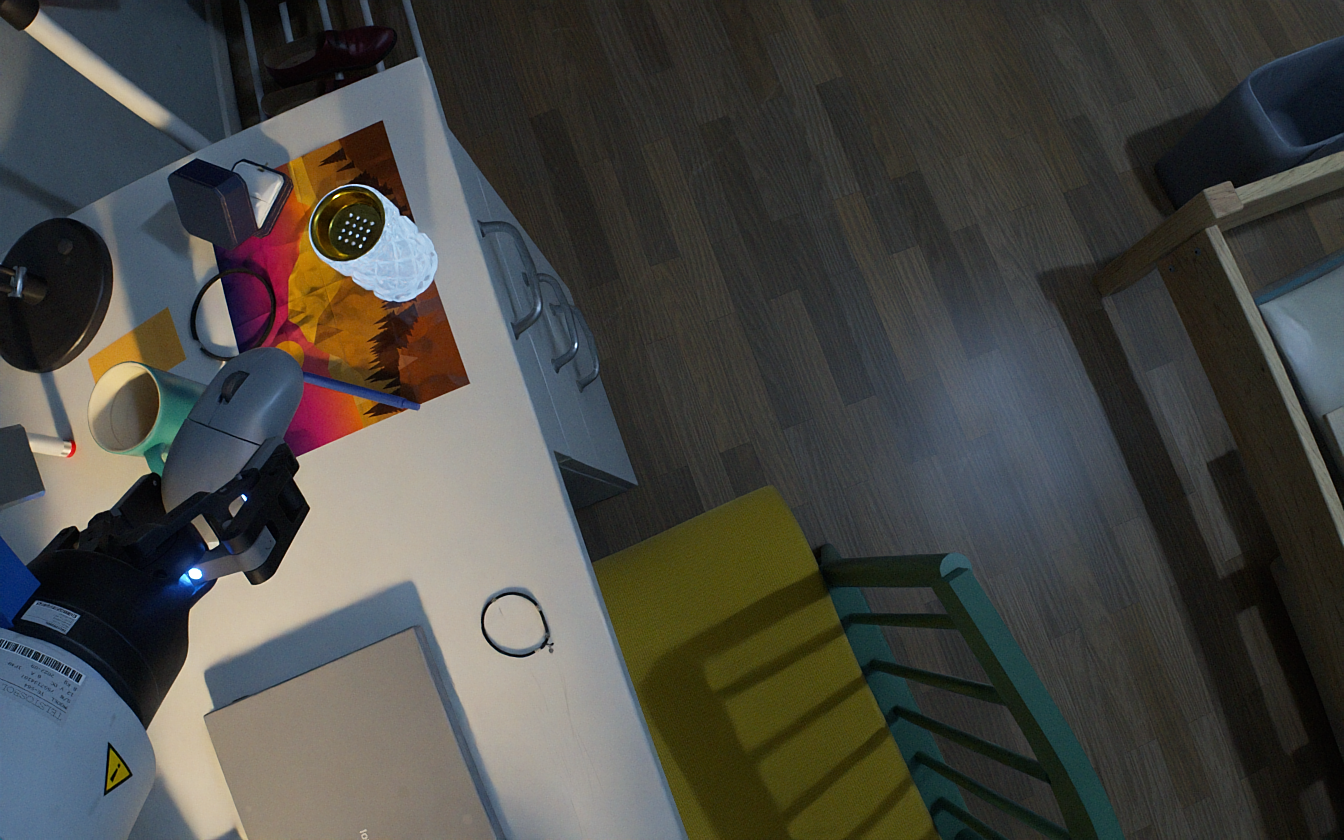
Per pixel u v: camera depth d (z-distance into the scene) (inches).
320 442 26.69
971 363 56.77
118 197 28.27
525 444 26.65
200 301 27.55
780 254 58.13
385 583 25.95
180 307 27.52
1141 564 54.47
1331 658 44.43
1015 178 58.98
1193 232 44.45
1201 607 53.95
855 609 36.68
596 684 25.42
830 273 57.88
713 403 56.42
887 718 35.91
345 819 23.88
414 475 26.51
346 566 26.04
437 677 25.00
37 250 27.15
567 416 37.05
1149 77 60.37
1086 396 56.35
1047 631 53.81
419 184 28.16
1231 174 51.15
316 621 25.75
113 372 23.47
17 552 26.10
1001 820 51.85
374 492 26.42
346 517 26.30
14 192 32.73
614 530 55.06
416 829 23.84
